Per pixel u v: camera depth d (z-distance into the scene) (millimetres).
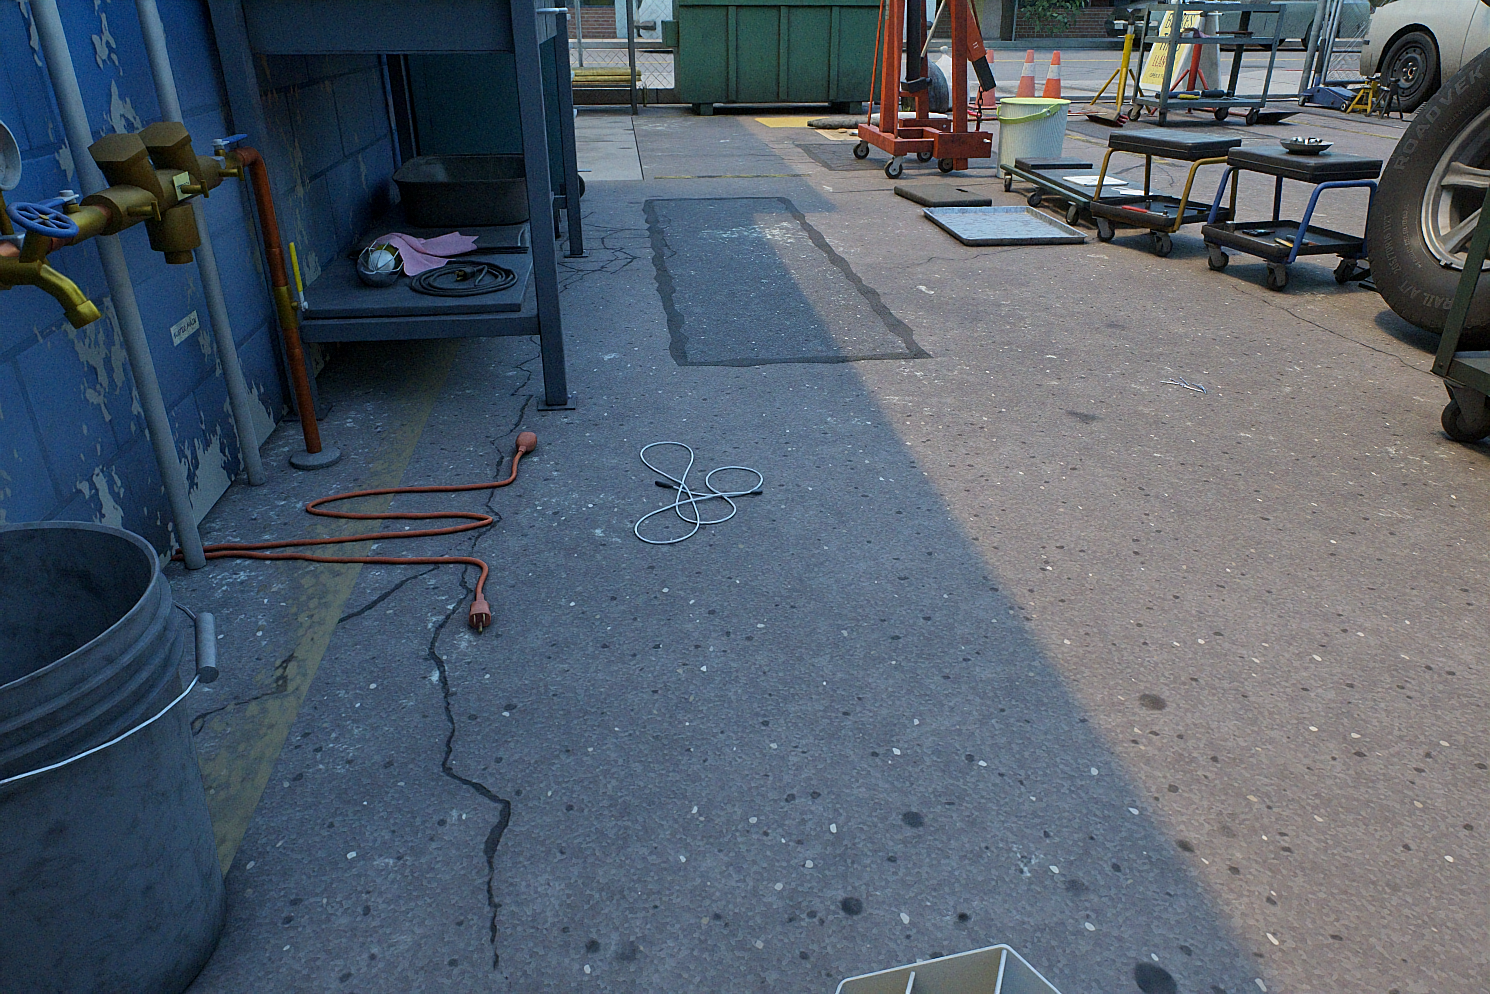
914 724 1208
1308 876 998
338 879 992
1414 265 2544
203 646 841
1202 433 2036
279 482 1817
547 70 3439
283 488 1794
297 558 1561
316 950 917
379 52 1871
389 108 3227
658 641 1364
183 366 1641
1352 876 998
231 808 1079
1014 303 2926
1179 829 1054
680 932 936
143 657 774
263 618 1414
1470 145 2518
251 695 1256
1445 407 1993
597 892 978
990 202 4318
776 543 1614
